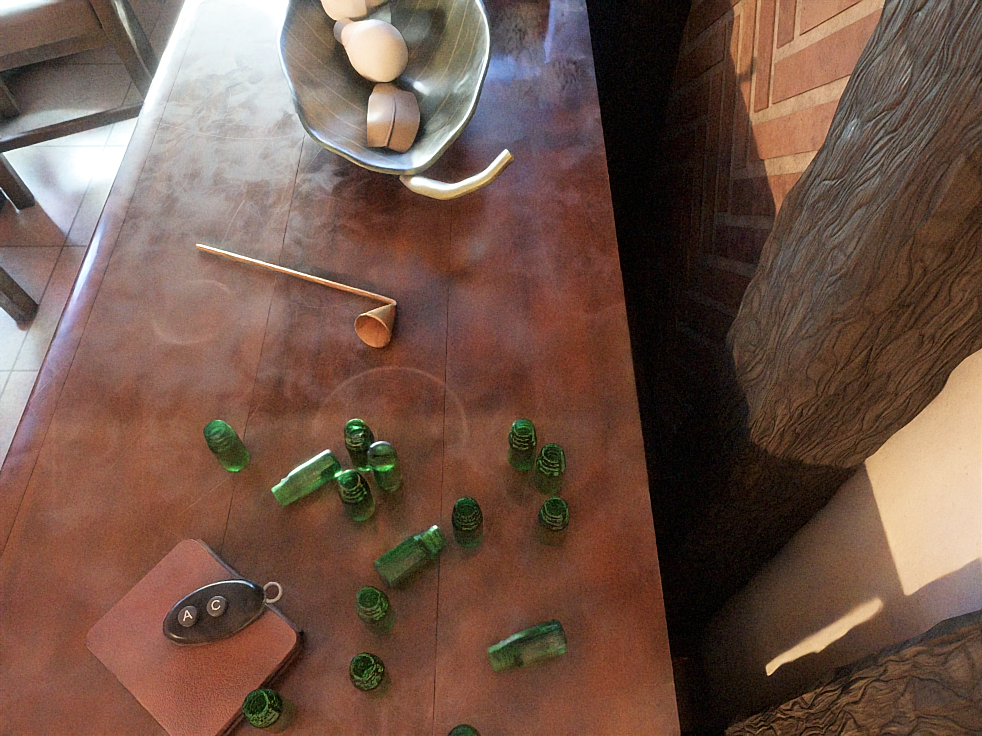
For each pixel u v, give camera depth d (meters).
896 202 0.398
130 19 1.916
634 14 1.191
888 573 0.618
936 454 0.551
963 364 0.519
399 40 0.737
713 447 0.735
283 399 0.587
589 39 0.848
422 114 0.735
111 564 0.514
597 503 0.539
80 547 0.521
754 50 0.890
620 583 0.508
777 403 0.568
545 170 0.730
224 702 0.450
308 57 0.771
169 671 0.459
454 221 0.692
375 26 0.732
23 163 1.892
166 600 0.483
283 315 0.632
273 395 0.589
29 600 0.501
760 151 0.865
